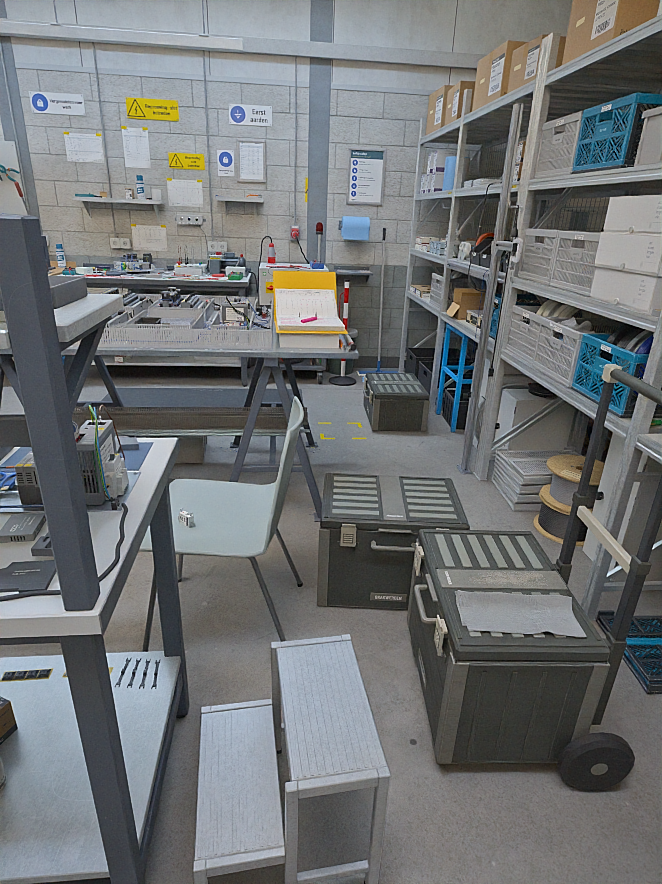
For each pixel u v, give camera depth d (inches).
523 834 53.74
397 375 165.88
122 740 50.77
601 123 79.94
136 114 174.32
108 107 172.97
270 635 77.60
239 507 75.70
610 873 50.81
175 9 164.71
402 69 176.61
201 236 190.74
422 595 68.12
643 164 71.05
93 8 162.71
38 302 23.48
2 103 169.67
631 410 75.72
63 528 27.87
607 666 52.90
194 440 126.57
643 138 70.87
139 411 117.71
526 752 57.55
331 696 49.28
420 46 174.58
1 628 29.72
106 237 187.92
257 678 70.38
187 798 55.73
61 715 52.99
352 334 197.86
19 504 40.16
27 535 35.85
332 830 53.39
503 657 52.26
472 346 216.51
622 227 74.43
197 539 67.19
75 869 40.80
